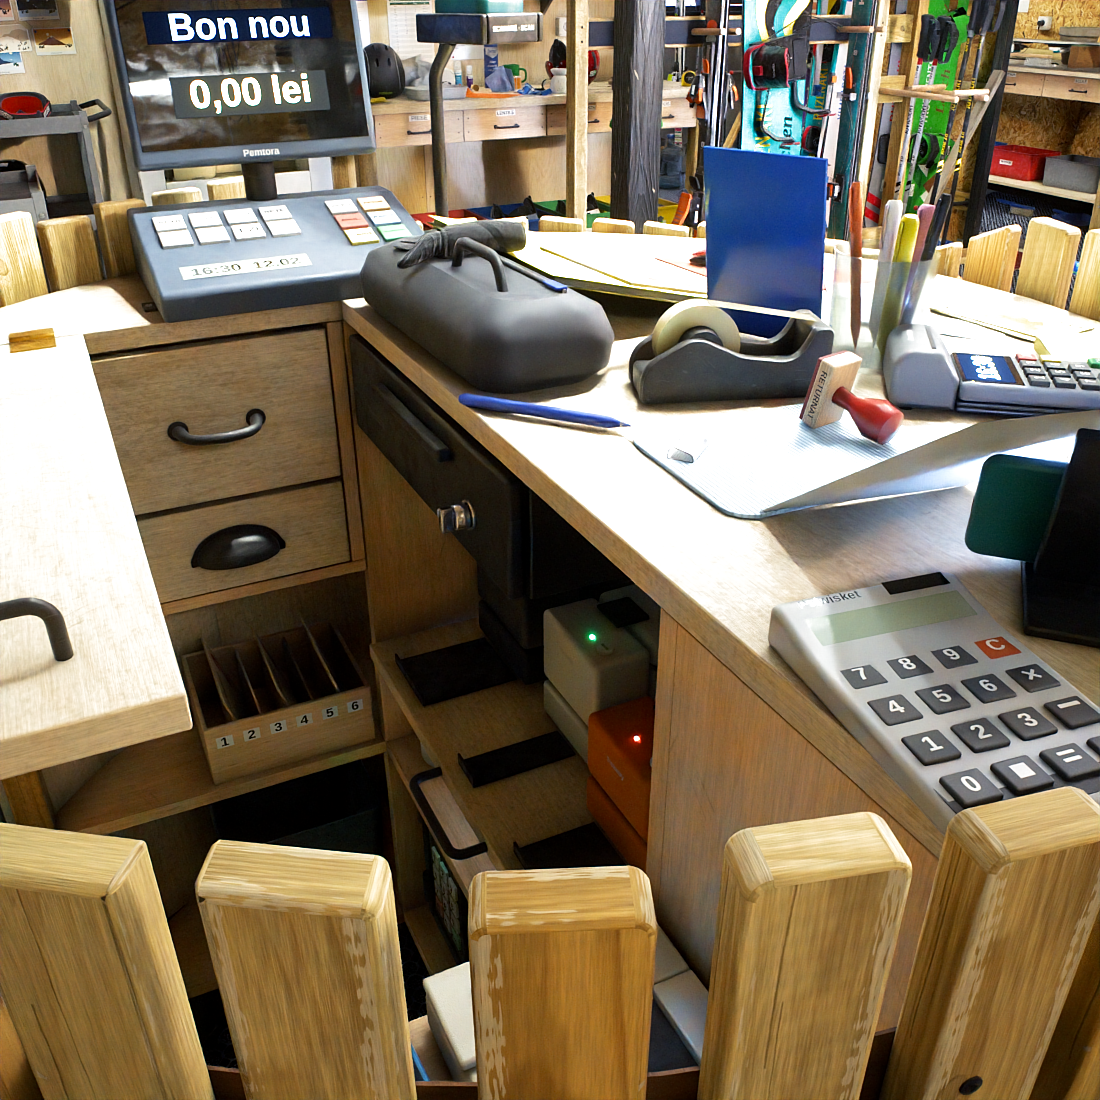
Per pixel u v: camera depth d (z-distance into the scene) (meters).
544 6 4.766
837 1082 0.315
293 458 1.132
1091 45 6.035
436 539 1.260
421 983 1.546
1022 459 0.520
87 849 0.281
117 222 1.163
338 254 1.094
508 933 0.267
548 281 0.845
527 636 1.147
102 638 0.519
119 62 1.068
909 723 0.431
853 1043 0.307
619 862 0.942
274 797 1.540
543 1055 0.292
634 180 2.767
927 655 0.473
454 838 1.204
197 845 1.516
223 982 0.279
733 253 0.916
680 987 0.611
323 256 1.088
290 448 1.126
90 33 4.076
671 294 0.968
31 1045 0.309
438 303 0.858
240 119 1.128
